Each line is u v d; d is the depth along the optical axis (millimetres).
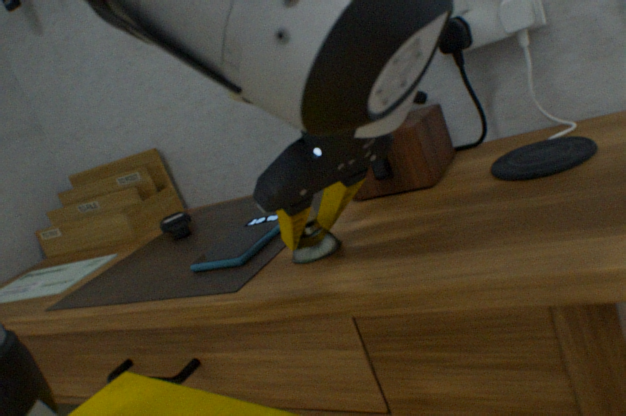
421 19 241
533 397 408
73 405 1037
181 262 658
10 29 1006
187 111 890
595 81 604
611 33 579
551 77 622
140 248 806
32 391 288
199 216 867
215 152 897
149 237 863
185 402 447
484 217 460
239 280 527
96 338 657
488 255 393
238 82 260
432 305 390
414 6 238
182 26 255
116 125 979
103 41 913
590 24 584
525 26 571
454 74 671
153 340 603
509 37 606
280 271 514
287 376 524
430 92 693
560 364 386
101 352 664
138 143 971
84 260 877
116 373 621
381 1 226
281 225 494
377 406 485
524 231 408
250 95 264
